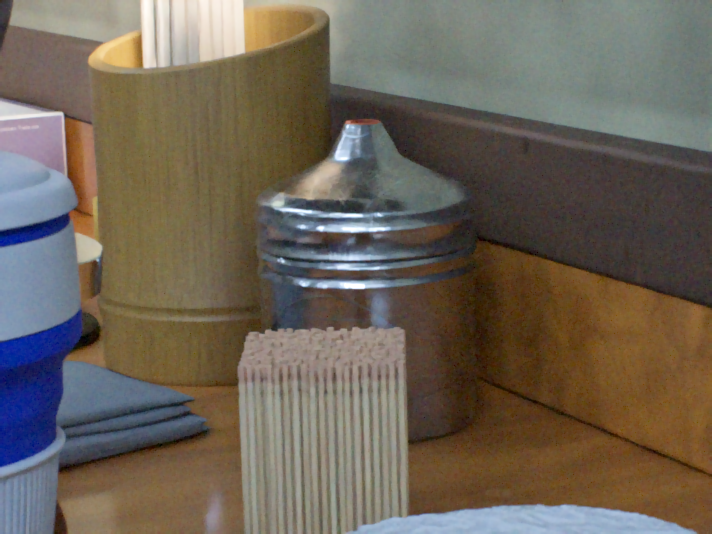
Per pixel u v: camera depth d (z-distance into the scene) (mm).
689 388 645
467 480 645
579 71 715
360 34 869
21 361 452
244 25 835
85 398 700
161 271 769
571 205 693
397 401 534
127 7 1129
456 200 687
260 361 539
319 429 534
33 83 1240
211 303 766
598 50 702
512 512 516
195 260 765
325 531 539
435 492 634
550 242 709
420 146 789
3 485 461
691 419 646
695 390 642
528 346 734
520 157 721
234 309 767
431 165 783
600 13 699
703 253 627
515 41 752
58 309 463
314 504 538
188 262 765
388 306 677
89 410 685
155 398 704
